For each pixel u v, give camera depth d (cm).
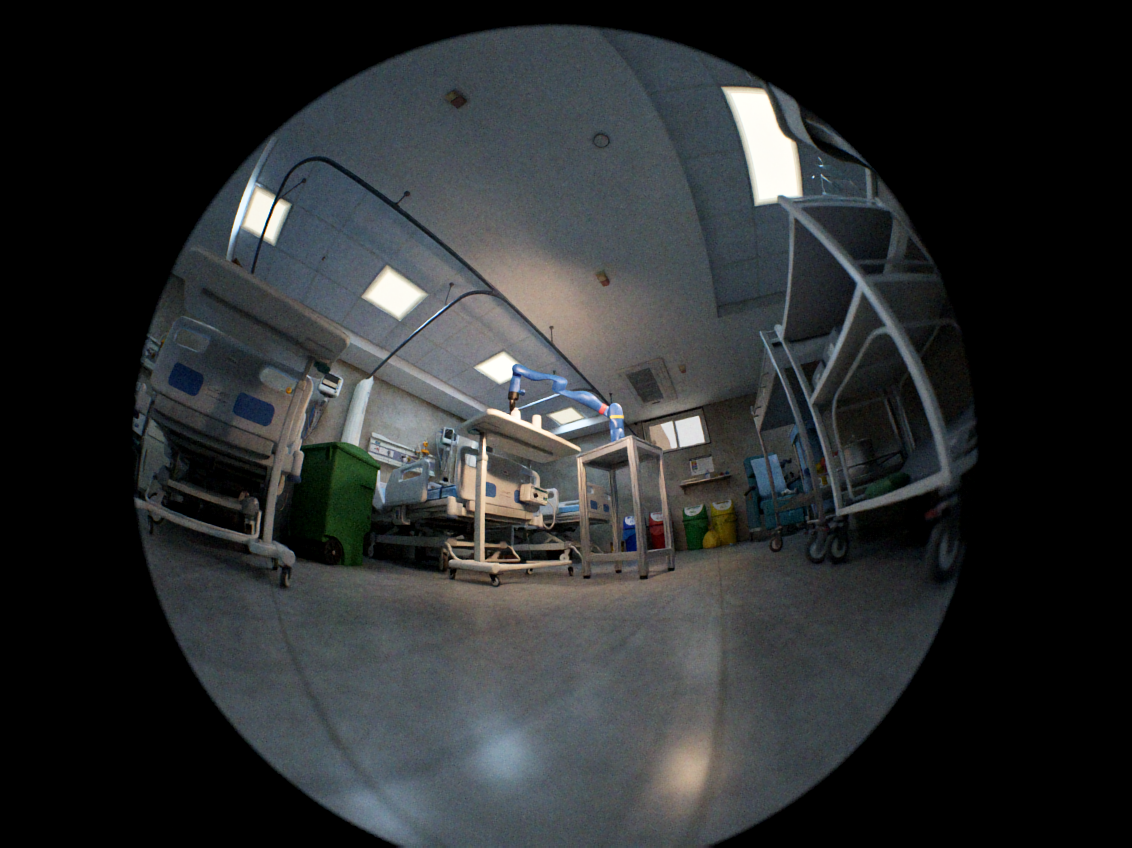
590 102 76.6
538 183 137.6
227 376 59.2
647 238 180.3
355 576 102.6
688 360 338.0
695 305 247.0
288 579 50.3
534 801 7.8
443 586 112.8
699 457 437.7
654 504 459.4
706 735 12.4
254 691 7.9
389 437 346.8
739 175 114.2
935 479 14.2
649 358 338.3
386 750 10.2
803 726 7.8
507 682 27.2
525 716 19.3
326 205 117.3
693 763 9.5
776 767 5.3
